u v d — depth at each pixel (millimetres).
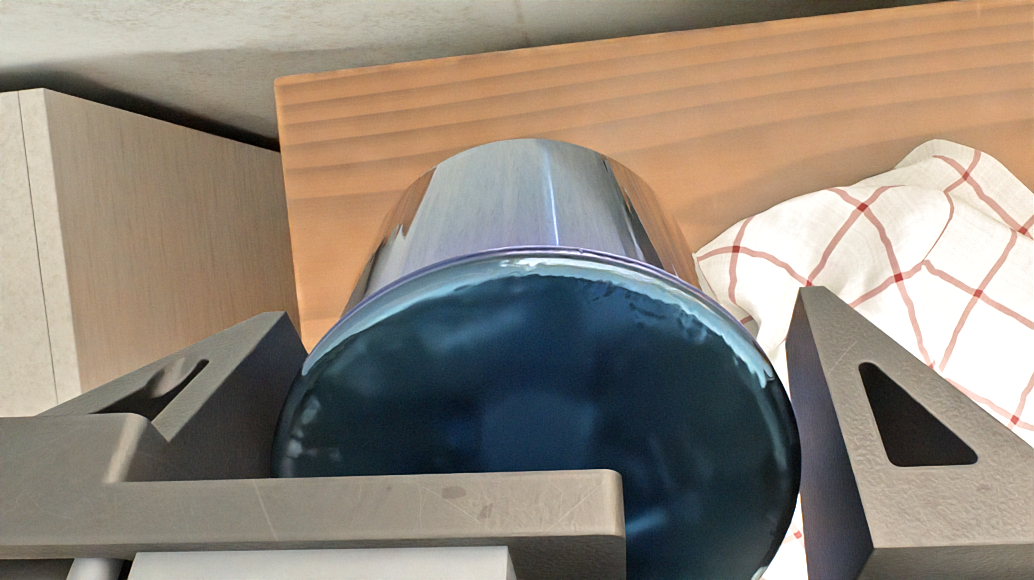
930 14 286
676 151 296
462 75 299
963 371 284
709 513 126
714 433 119
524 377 114
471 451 120
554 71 297
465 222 131
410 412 117
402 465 121
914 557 101
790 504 126
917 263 252
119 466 88
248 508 83
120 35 427
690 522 127
